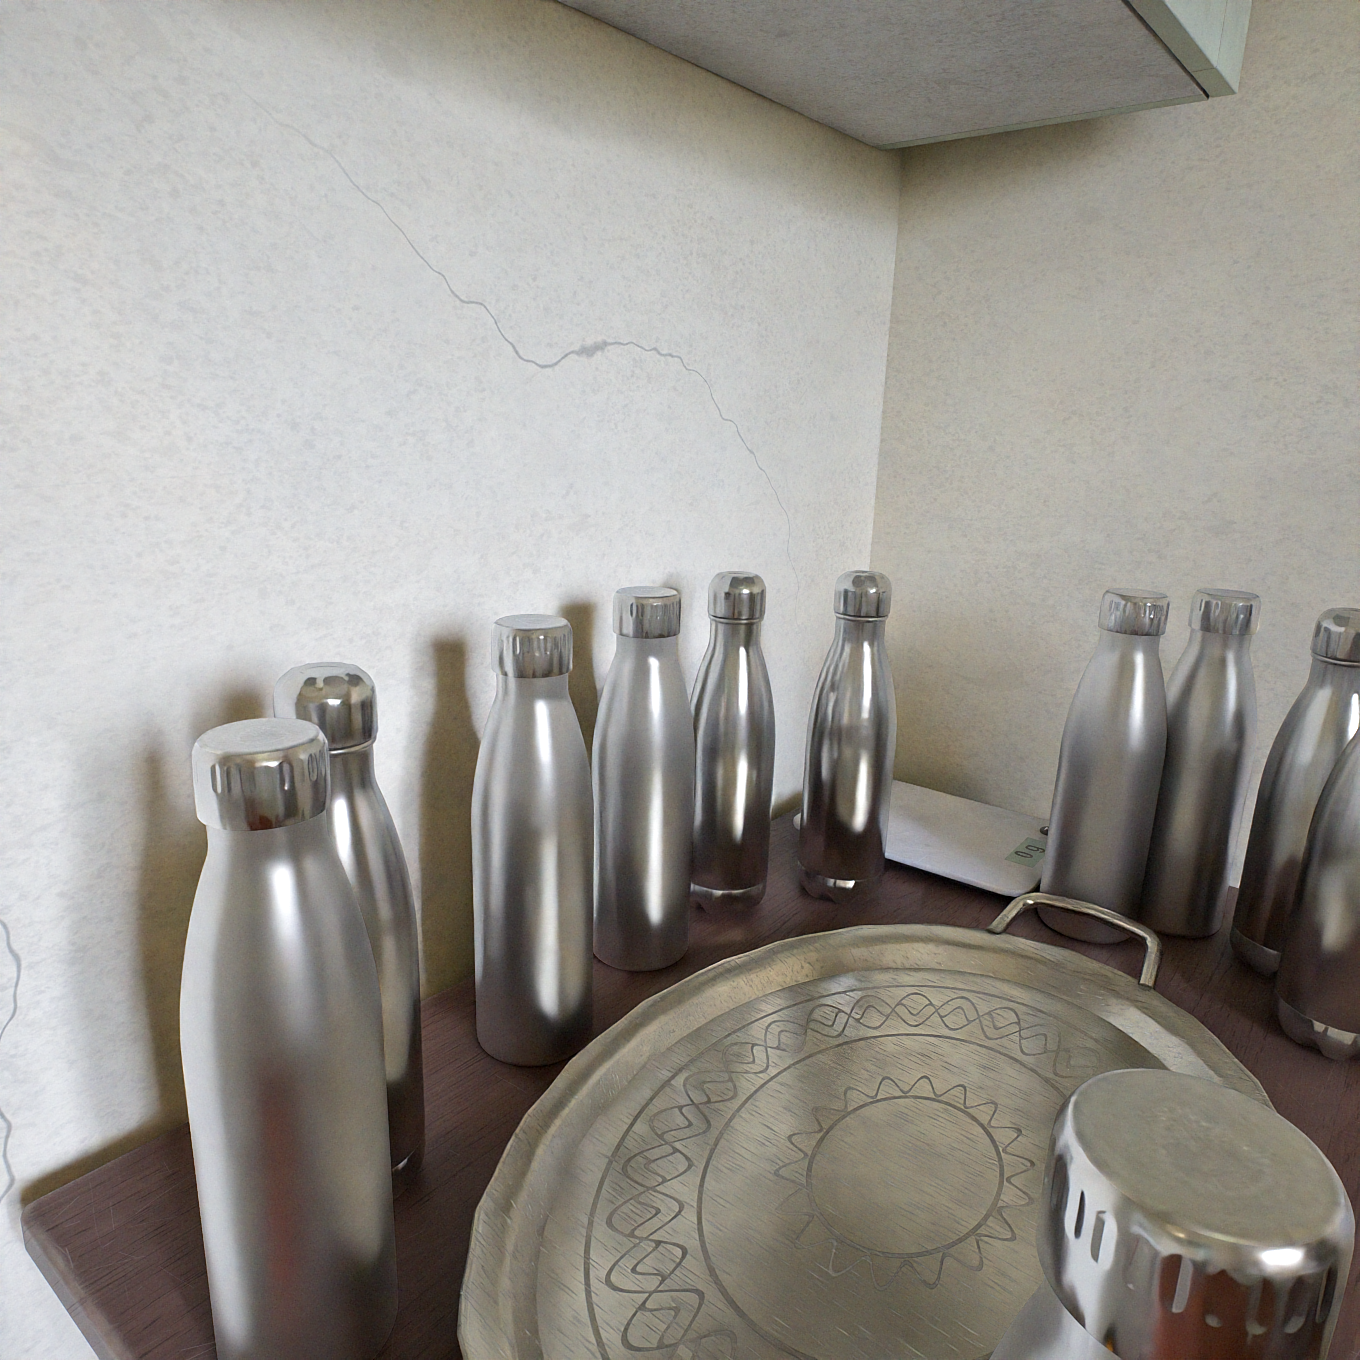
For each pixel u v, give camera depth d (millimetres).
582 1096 533
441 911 681
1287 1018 623
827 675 751
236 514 517
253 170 490
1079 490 912
